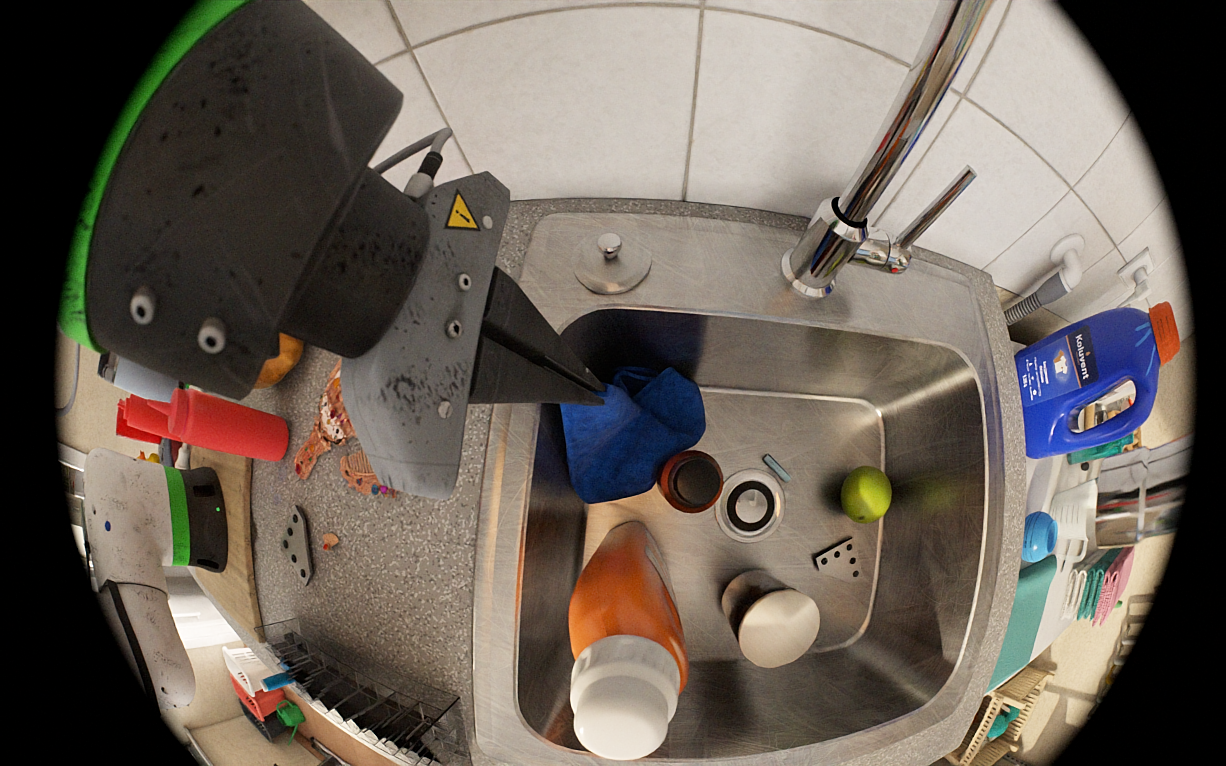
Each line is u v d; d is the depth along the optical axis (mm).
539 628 245
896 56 109
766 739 177
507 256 291
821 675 262
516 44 152
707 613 346
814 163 225
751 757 158
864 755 138
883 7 80
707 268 273
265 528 228
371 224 67
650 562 224
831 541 358
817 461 387
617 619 143
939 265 269
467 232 115
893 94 138
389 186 75
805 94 167
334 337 73
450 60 156
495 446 240
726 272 271
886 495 307
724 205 296
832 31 113
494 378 137
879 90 141
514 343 162
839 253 206
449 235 107
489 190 126
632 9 129
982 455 215
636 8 128
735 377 383
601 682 101
